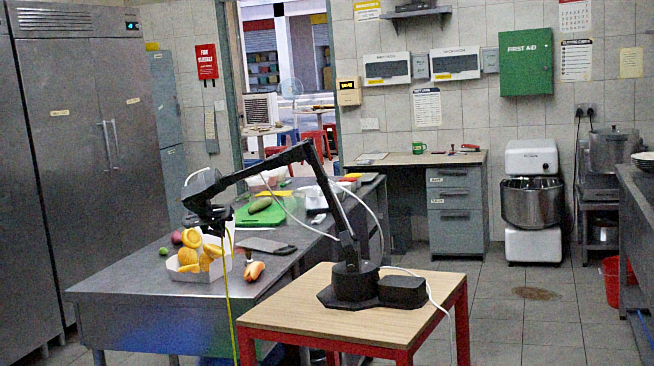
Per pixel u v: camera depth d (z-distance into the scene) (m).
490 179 5.016
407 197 5.212
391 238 4.923
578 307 3.757
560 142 4.802
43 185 3.611
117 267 2.317
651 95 4.553
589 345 3.292
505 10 4.717
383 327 1.544
